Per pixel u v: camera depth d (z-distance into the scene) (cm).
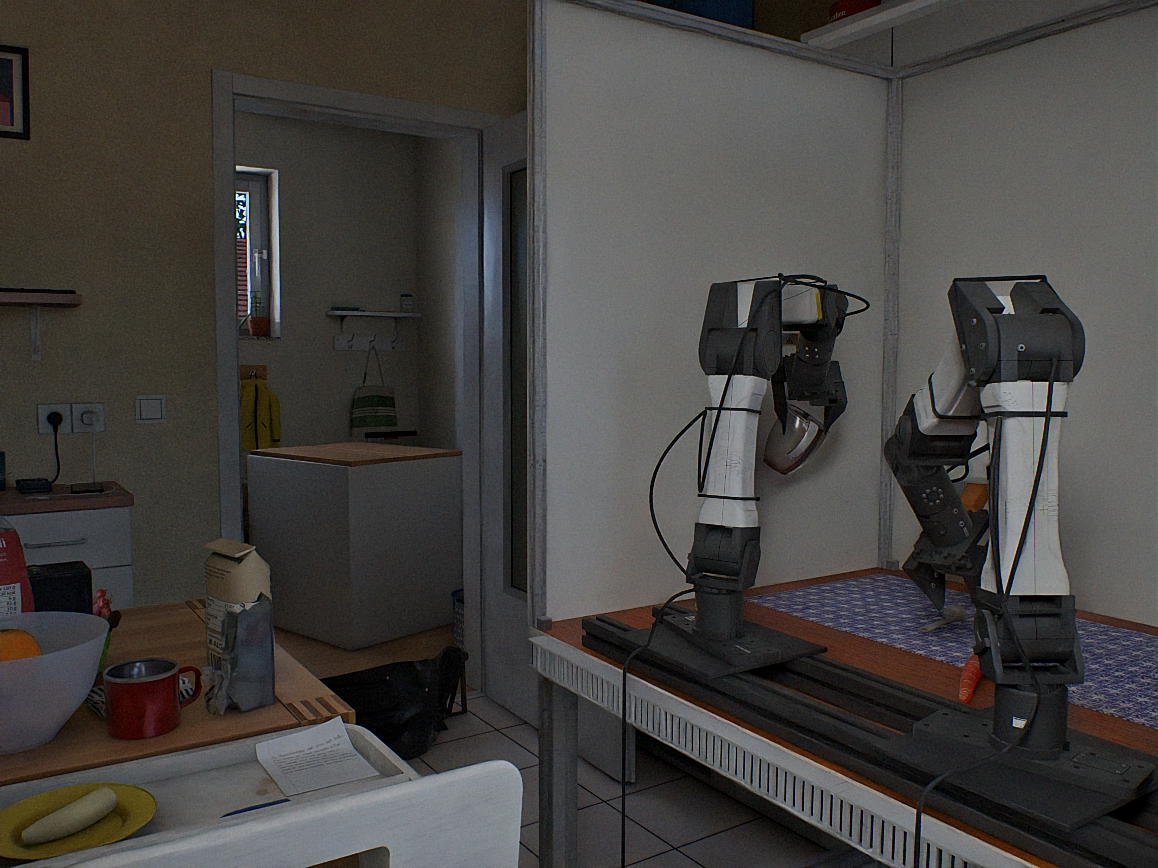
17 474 253.8
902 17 154.1
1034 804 76.5
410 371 545.9
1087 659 128.8
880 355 185.9
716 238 162.0
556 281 145.7
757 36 161.9
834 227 177.0
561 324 146.7
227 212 279.2
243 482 469.3
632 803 254.2
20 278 251.3
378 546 396.3
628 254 152.5
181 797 99.6
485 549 331.2
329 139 511.3
